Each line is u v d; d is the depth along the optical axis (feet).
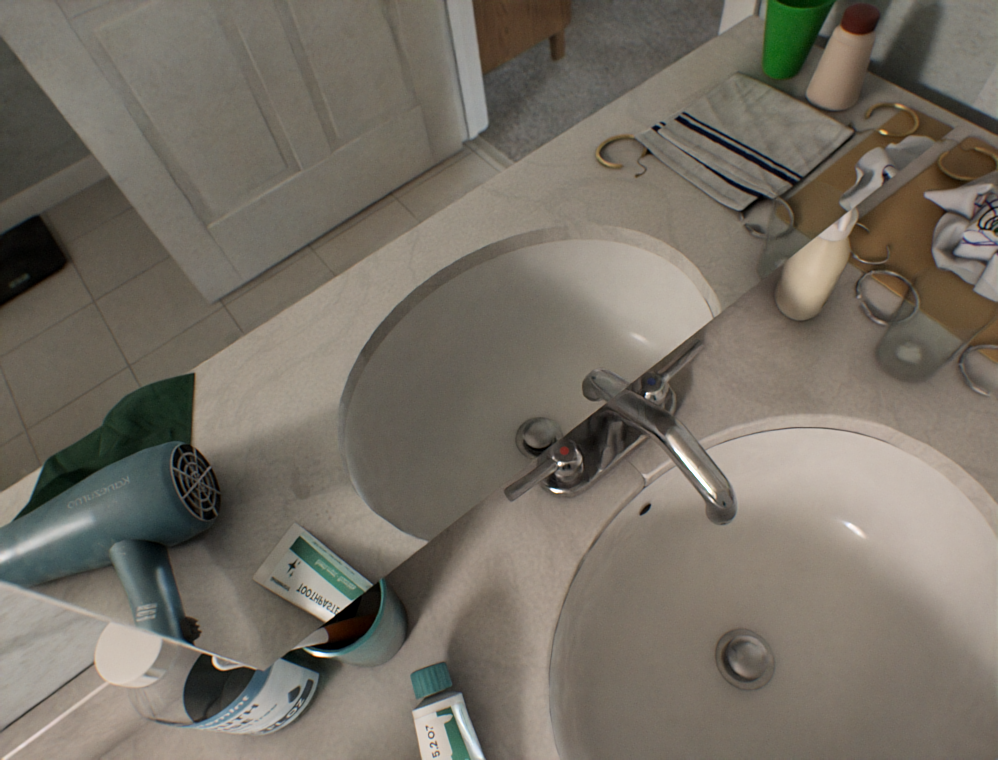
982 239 2.128
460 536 1.929
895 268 2.234
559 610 1.799
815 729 2.054
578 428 2.003
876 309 2.167
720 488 1.566
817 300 2.071
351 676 1.763
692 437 1.599
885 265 2.244
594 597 2.151
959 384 2.001
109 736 1.672
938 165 2.430
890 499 2.143
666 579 2.318
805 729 2.060
